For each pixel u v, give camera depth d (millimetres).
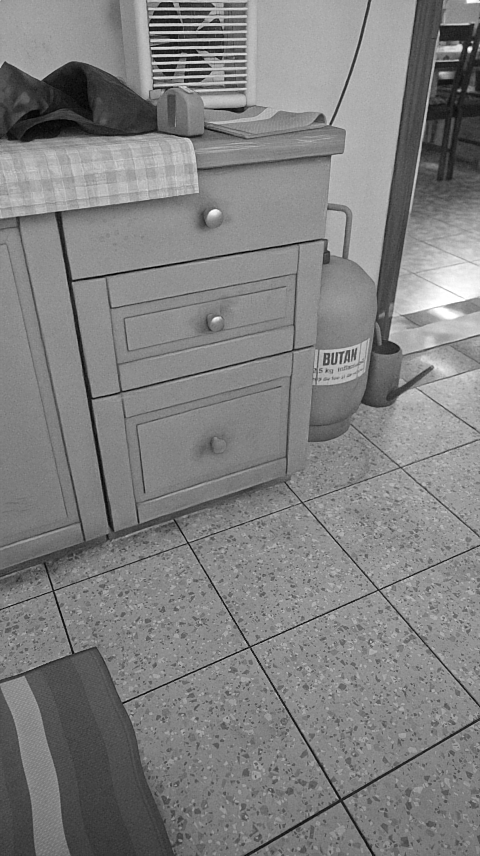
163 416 1171
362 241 1740
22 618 1185
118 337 1039
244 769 953
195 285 1047
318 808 907
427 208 3573
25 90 874
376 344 1773
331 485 1516
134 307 1023
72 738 985
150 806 898
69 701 1038
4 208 810
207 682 1075
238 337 1152
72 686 1059
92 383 1055
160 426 1175
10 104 871
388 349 1817
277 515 1426
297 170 1022
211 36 1117
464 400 1843
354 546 1346
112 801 907
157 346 1083
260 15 1300
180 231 984
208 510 1439
